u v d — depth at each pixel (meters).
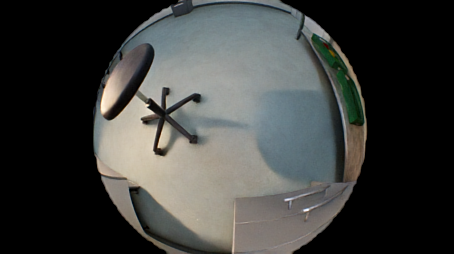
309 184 0.662
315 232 0.100
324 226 0.097
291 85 0.834
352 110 0.485
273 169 0.706
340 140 0.713
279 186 0.678
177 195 0.686
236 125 0.778
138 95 0.438
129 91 0.255
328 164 0.681
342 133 0.725
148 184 0.703
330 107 0.783
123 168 0.731
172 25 1.203
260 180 0.695
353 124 0.538
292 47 0.950
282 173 0.697
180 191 0.693
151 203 0.665
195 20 1.167
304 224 0.171
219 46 0.956
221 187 0.695
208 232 0.614
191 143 0.742
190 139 0.695
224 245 0.576
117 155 0.759
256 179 0.698
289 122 0.769
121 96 0.239
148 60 0.279
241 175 0.708
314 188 0.468
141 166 0.735
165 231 0.600
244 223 0.255
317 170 0.680
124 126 0.820
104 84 1.015
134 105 0.861
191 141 0.719
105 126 0.846
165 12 1.205
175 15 1.272
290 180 0.682
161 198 0.679
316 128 0.750
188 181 0.708
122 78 0.251
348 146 0.507
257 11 1.228
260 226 0.227
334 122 0.752
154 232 0.581
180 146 0.761
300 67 0.879
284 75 0.857
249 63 0.891
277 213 0.294
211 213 0.654
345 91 0.549
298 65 0.885
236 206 0.406
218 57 0.919
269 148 0.737
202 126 0.785
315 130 0.747
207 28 1.064
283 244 0.117
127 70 0.257
